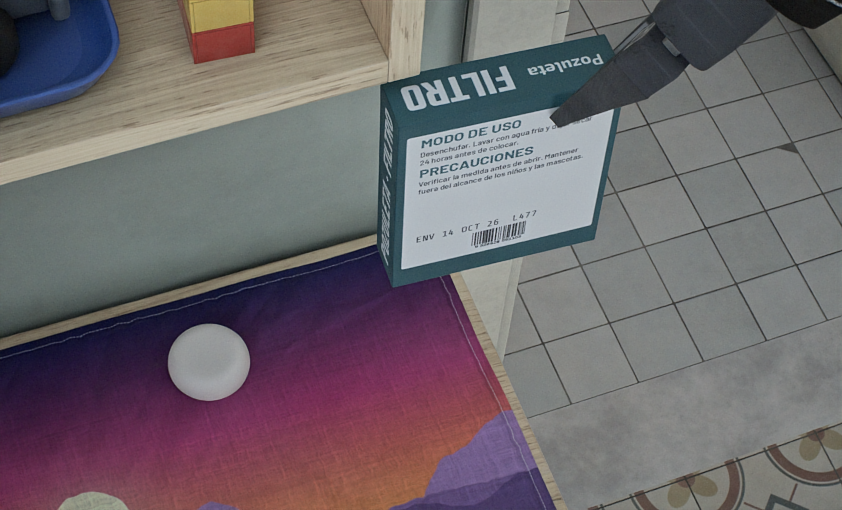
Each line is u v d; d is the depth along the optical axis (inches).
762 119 97.10
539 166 36.31
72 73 32.27
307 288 52.08
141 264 50.77
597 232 92.05
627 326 88.69
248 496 47.99
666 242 91.85
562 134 35.63
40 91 31.16
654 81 30.71
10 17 31.45
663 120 96.72
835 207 93.70
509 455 49.08
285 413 49.58
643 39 30.39
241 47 32.74
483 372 50.64
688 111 97.18
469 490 48.38
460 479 48.57
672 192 93.80
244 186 49.34
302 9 33.69
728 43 29.75
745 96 98.04
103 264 50.04
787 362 87.77
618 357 87.59
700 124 96.67
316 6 33.75
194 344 49.70
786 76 99.08
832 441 85.14
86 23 32.91
